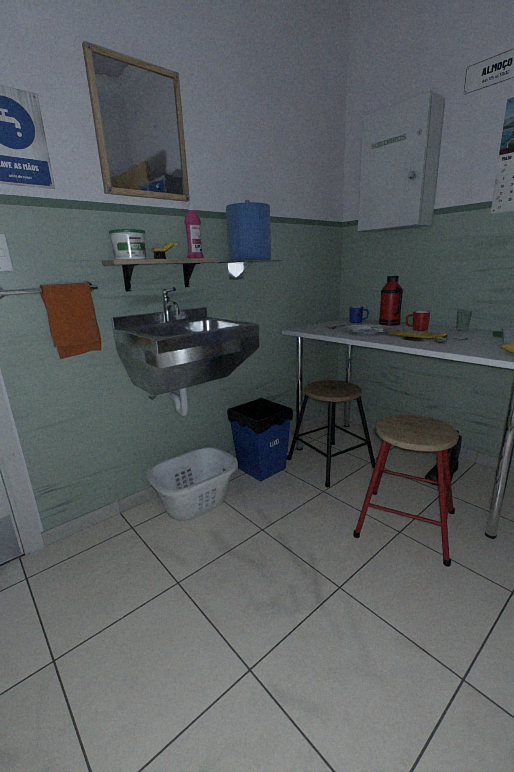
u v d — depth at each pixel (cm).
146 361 133.4
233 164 172.3
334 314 245.7
